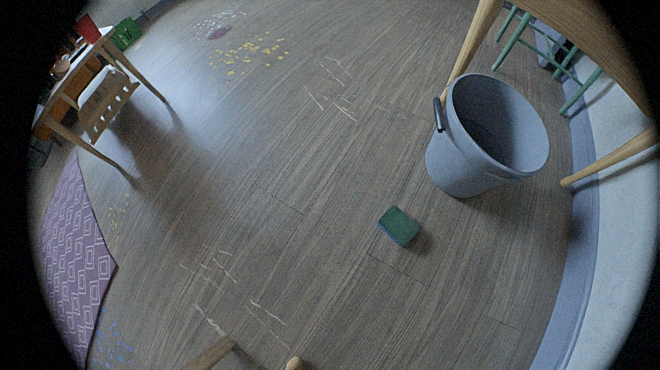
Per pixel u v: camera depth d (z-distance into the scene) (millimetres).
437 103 391
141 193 583
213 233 532
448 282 476
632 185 275
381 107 662
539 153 349
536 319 412
